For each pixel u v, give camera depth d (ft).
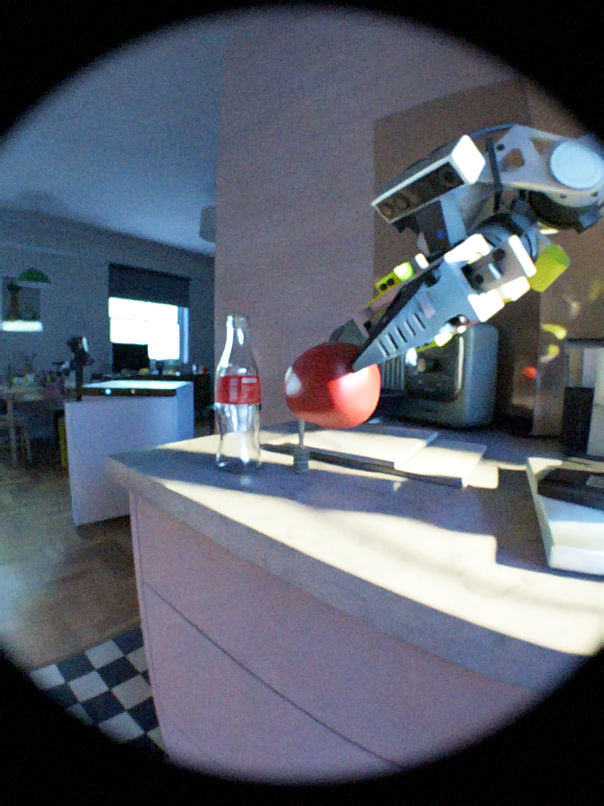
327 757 0.812
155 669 1.478
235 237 4.244
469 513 0.911
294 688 0.874
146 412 6.421
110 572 5.074
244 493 1.042
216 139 8.533
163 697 1.469
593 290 1.707
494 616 0.509
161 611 1.352
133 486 1.245
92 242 14.773
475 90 2.339
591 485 0.855
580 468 1.014
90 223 13.893
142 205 12.456
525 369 2.348
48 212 12.399
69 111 6.760
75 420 5.583
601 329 1.698
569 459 1.121
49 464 10.248
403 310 0.602
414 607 0.566
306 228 3.531
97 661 3.347
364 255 3.128
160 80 6.221
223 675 1.097
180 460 1.371
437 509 0.942
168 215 13.503
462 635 0.512
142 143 8.518
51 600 4.249
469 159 0.685
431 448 1.533
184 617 1.240
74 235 14.134
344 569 0.662
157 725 2.660
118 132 7.924
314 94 3.338
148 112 7.259
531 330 2.305
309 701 0.841
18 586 4.414
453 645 0.522
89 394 6.607
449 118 2.507
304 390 0.689
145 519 1.362
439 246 0.856
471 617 0.512
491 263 0.542
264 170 3.863
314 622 0.811
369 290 3.119
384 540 0.773
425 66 2.573
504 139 0.789
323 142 3.318
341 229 3.264
